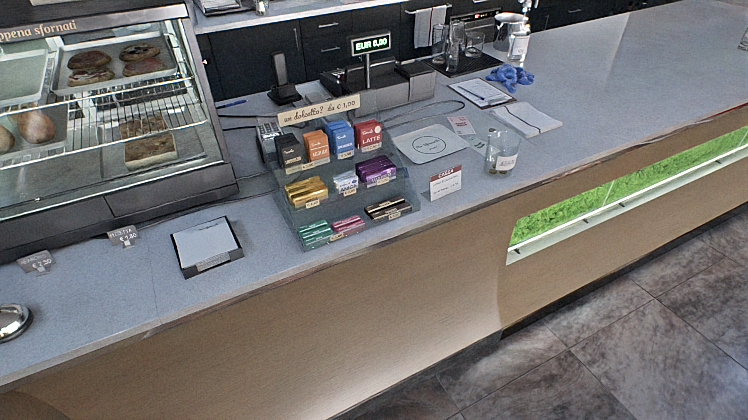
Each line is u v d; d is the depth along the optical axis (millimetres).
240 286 925
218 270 961
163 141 1102
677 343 1916
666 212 2218
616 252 2116
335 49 2761
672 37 2084
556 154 1305
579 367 1834
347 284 1351
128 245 1023
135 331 858
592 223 1981
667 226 2250
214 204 1133
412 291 1577
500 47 1961
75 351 817
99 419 1196
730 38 2062
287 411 1520
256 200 1153
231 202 1146
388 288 1494
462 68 1807
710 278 2200
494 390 1762
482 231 1549
